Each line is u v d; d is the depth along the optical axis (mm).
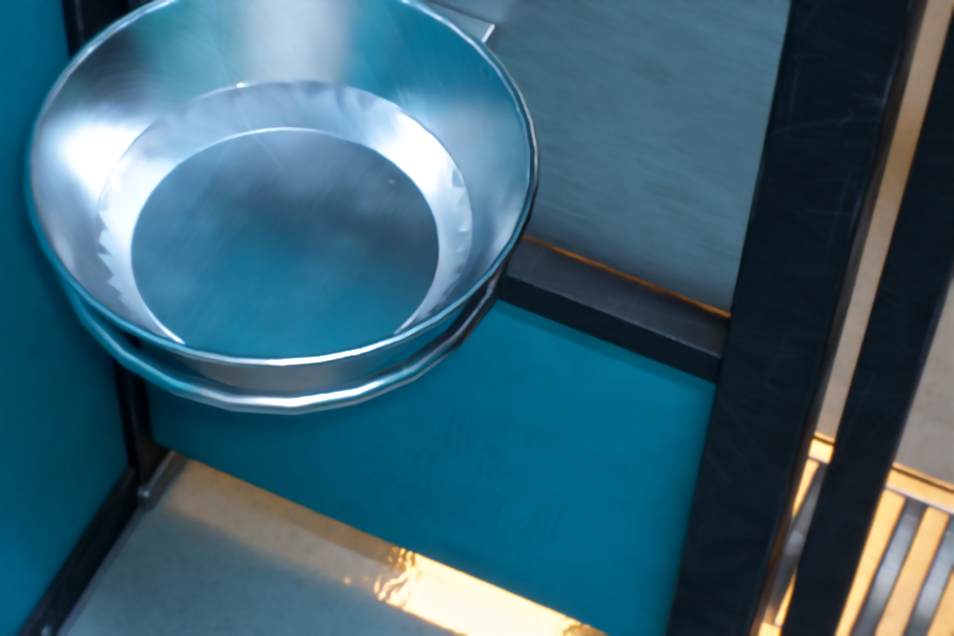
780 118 829
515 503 1123
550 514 1116
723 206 919
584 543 1122
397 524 1188
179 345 764
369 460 1153
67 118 834
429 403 1091
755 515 1020
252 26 873
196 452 1225
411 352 1066
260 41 876
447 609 1235
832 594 1053
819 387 955
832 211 853
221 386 795
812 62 802
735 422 976
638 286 981
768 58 848
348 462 1163
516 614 1235
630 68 884
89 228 834
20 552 1142
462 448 1107
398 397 1099
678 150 907
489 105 845
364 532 1262
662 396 1006
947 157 817
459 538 1171
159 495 1265
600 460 1063
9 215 993
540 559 1151
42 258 1041
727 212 921
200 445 1217
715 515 1033
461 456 1113
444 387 1075
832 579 1044
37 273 1042
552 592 1170
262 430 1178
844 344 1346
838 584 1045
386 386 799
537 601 1183
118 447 1218
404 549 1257
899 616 1241
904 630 1237
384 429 1125
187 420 1204
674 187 924
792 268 887
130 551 1250
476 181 849
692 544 1059
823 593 1056
